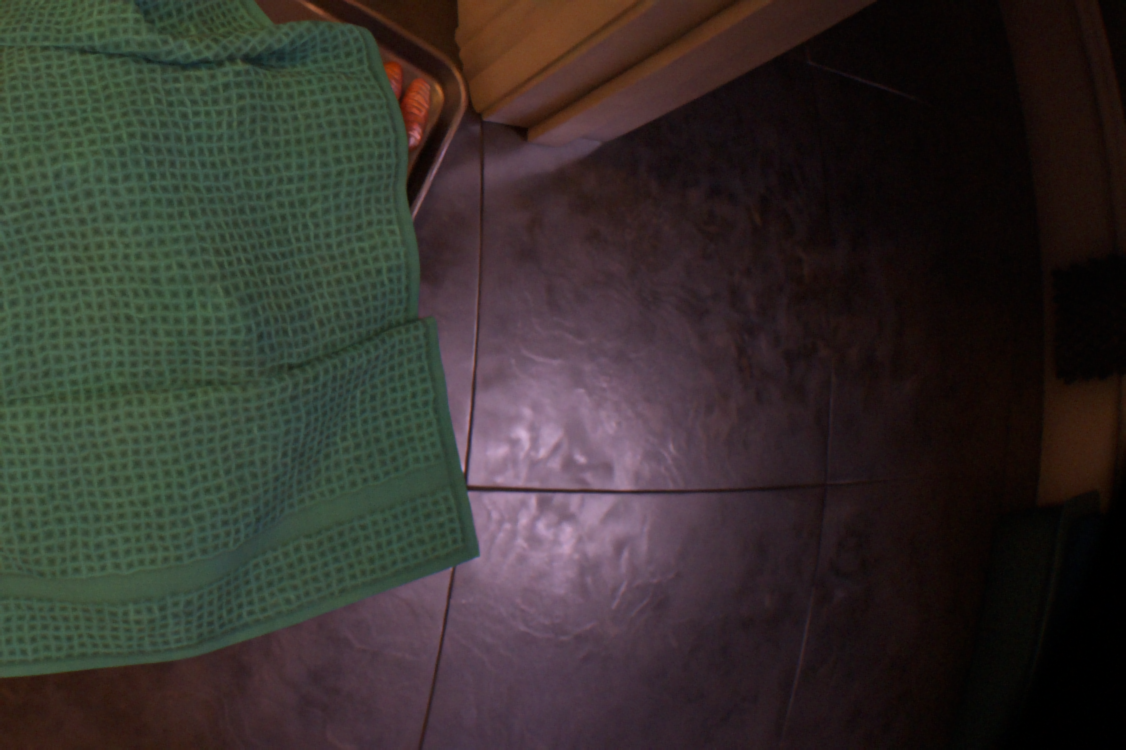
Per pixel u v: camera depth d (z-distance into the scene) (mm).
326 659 473
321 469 502
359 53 528
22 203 480
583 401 507
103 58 512
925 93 555
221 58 503
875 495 463
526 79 492
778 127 552
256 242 493
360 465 503
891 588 437
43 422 486
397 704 461
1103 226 393
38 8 541
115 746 464
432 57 553
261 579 486
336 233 513
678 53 380
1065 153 465
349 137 507
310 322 487
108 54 513
